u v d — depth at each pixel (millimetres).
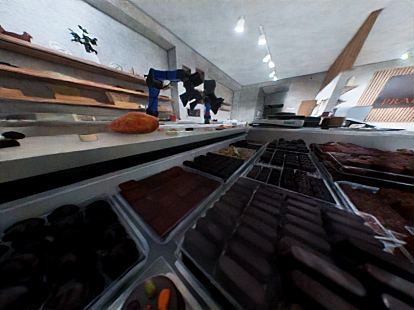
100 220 140
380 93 3020
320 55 2646
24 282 88
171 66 2368
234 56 2728
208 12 1630
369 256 81
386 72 2886
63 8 1258
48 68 1292
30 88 1241
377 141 529
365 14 1632
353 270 79
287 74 3727
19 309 80
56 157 149
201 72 2951
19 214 147
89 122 1095
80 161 168
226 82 4121
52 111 1398
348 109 2032
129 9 1510
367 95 3156
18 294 82
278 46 2348
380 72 2934
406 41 2161
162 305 67
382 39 2117
